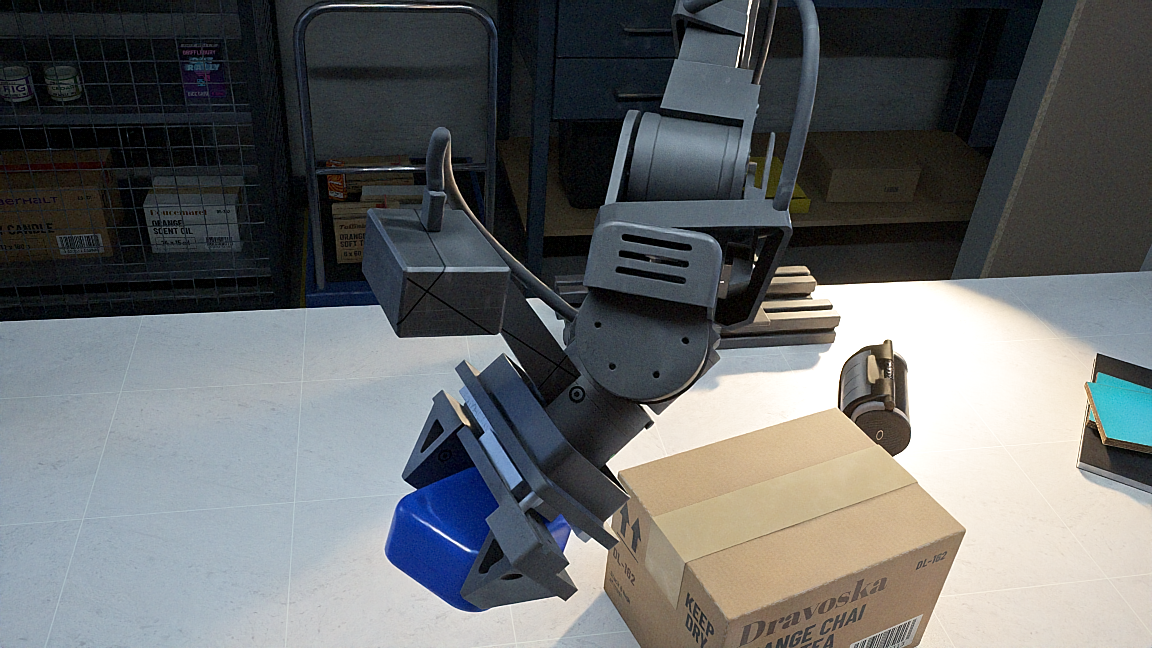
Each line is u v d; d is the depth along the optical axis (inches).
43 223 95.96
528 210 97.46
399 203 104.66
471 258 16.27
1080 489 40.03
